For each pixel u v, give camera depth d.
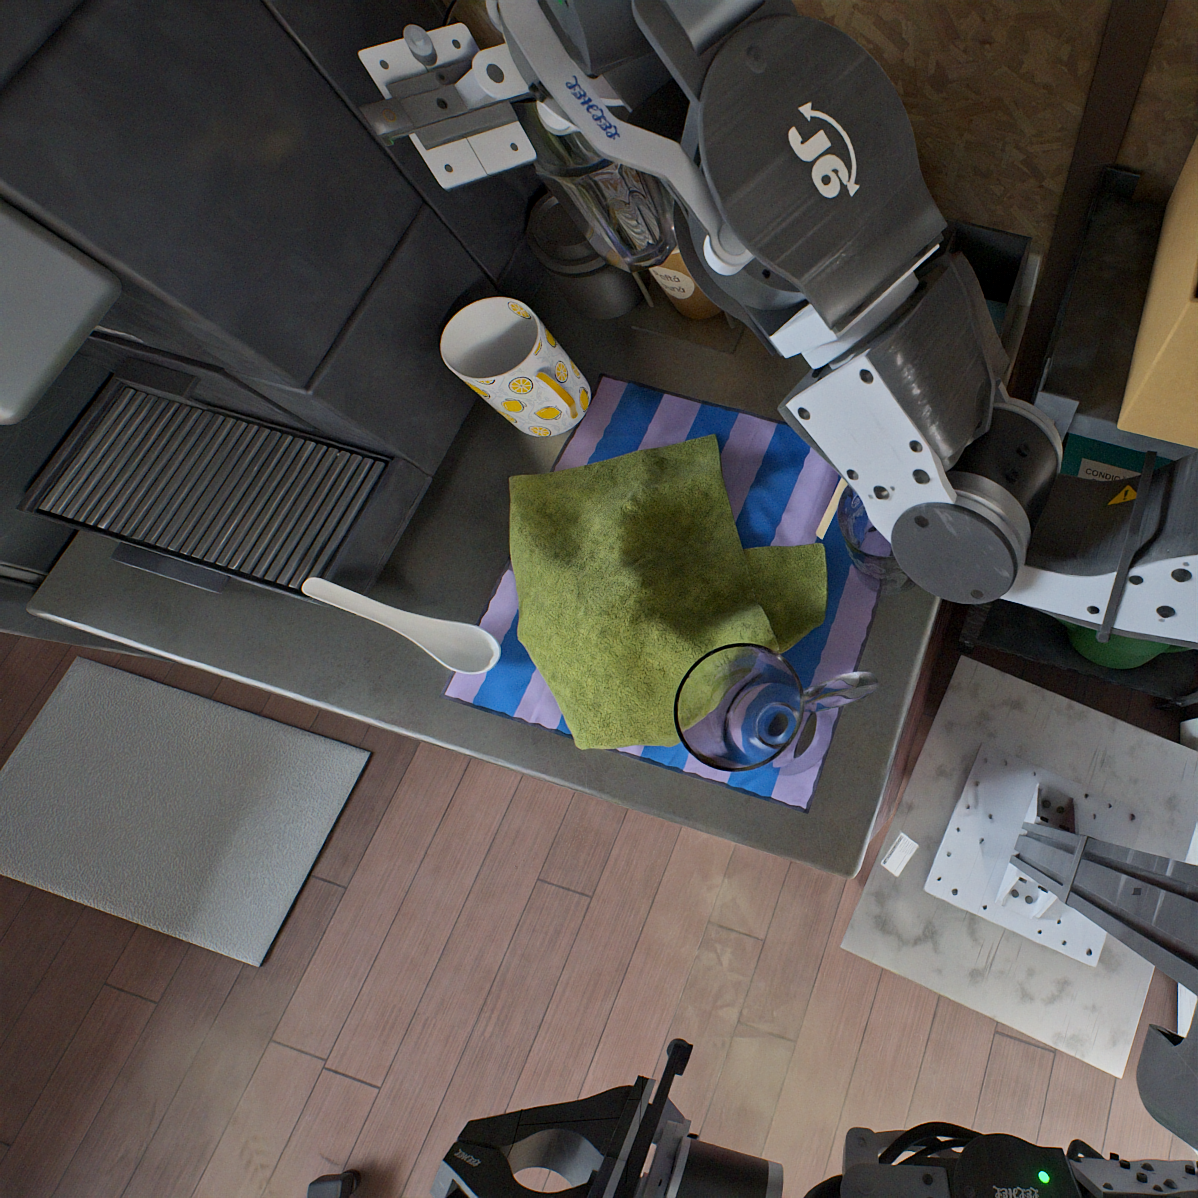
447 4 0.617
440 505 0.551
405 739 1.362
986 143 0.590
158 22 0.318
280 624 0.521
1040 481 0.270
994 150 0.594
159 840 1.297
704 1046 1.212
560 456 0.563
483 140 0.267
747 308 0.253
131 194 0.326
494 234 0.536
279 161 0.381
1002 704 0.917
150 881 1.276
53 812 1.310
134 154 0.323
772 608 0.518
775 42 0.166
